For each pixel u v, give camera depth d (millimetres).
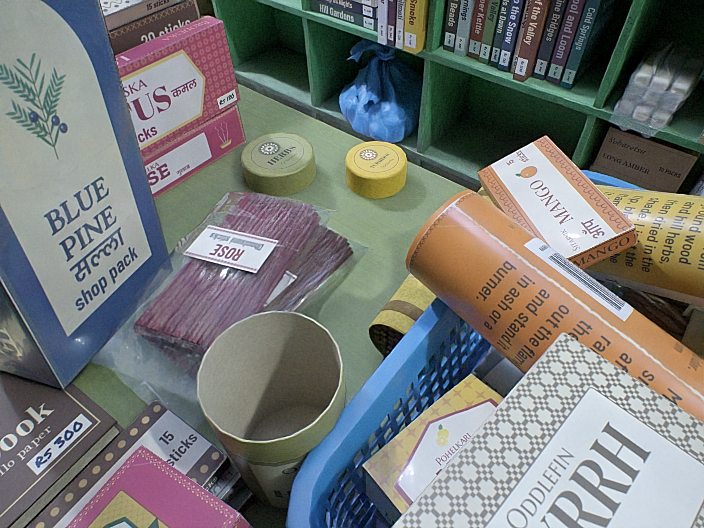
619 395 172
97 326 322
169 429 273
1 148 233
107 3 373
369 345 347
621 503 147
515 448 158
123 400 324
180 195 459
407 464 217
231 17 1773
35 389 311
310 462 212
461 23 1190
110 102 294
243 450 206
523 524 142
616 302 210
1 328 278
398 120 1492
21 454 284
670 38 1133
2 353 297
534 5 1033
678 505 147
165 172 449
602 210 259
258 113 548
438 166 1485
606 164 1230
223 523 203
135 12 389
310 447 214
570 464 155
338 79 1720
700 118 1041
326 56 1613
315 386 291
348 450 224
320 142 509
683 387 187
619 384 175
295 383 294
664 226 247
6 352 295
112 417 298
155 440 269
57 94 257
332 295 377
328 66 1645
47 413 300
